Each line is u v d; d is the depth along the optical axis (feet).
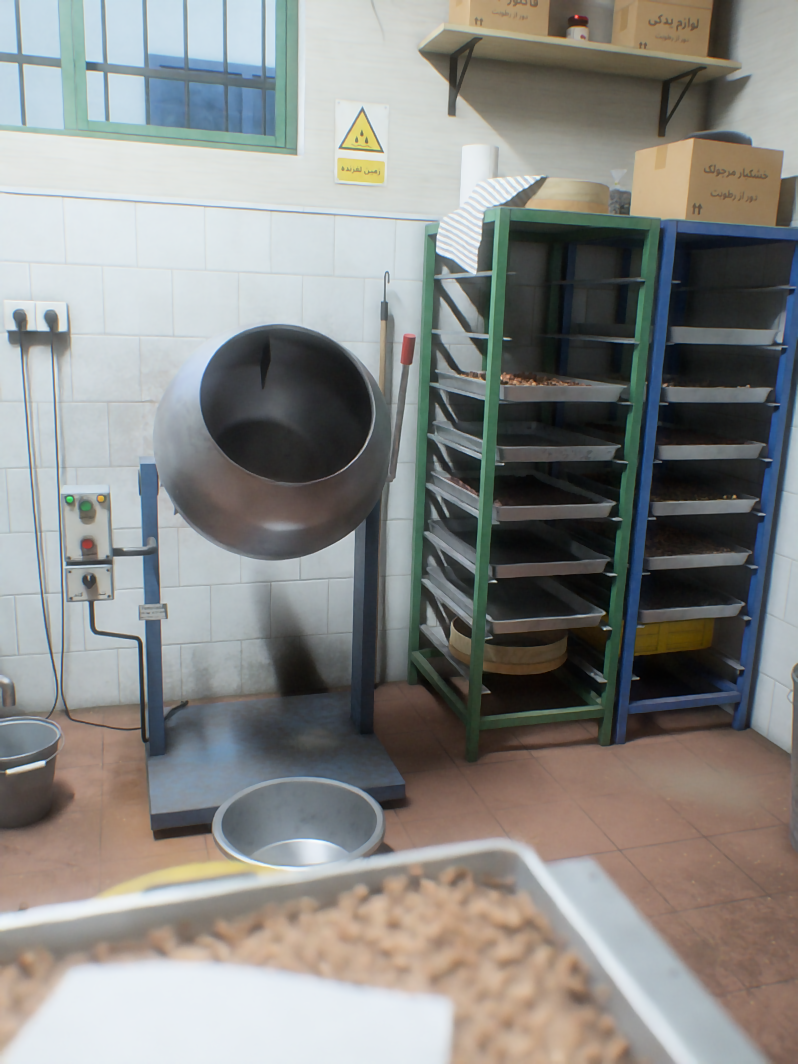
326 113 9.086
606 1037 2.076
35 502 9.155
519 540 10.124
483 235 9.692
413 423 10.115
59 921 2.272
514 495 9.354
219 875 3.303
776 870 7.335
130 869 7.051
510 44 8.853
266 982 2.116
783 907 6.871
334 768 8.177
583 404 10.666
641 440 9.525
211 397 7.917
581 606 9.476
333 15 8.892
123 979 2.141
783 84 9.083
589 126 9.899
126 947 2.292
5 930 2.234
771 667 9.564
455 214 8.721
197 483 6.666
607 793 8.433
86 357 8.974
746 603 9.912
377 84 9.161
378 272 9.609
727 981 6.079
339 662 10.538
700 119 10.252
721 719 10.093
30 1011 2.075
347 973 2.235
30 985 2.122
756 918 6.734
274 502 6.633
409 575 10.537
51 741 7.921
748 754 9.296
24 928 2.247
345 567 10.284
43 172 8.487
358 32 8.994
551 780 8.633
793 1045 5.558
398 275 9.678
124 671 9.828
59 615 9.488
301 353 7.866
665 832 7.824
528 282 10.117
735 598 9.689
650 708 9.418
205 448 6.566
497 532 10.460
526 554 9.539
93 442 9.181
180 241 8.973
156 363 9.177
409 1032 2.010
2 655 9.416
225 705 9.386
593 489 10.039
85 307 8.864
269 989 2.093
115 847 7.328
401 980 2.222
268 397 8.156
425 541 10.494
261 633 10.179
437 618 10.773
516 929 2.428
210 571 9.843
